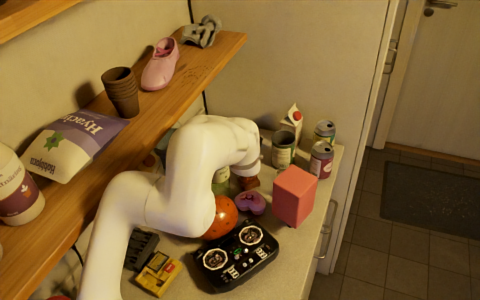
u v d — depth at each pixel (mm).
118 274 533
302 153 1131
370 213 2008
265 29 1007
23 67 606
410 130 2310
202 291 807
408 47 1891
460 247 1801
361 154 1167
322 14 913
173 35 1002
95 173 597
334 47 960
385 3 834
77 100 740
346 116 1091
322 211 954
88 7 711
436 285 1660
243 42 972
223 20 1041
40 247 491
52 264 485
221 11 1024
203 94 1291
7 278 456
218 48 919
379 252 1819
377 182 2179
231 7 1003
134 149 637
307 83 1070
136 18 856
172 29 1012
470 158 2261
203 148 467
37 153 569
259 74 1118
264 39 1029
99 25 750
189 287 816
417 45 1940
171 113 714
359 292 1668
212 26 959
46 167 558
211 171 481
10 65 582
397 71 1992
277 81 1108
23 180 495
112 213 501
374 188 2145
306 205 827
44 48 637
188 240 914
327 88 1053
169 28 997
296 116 1069
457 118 2121
